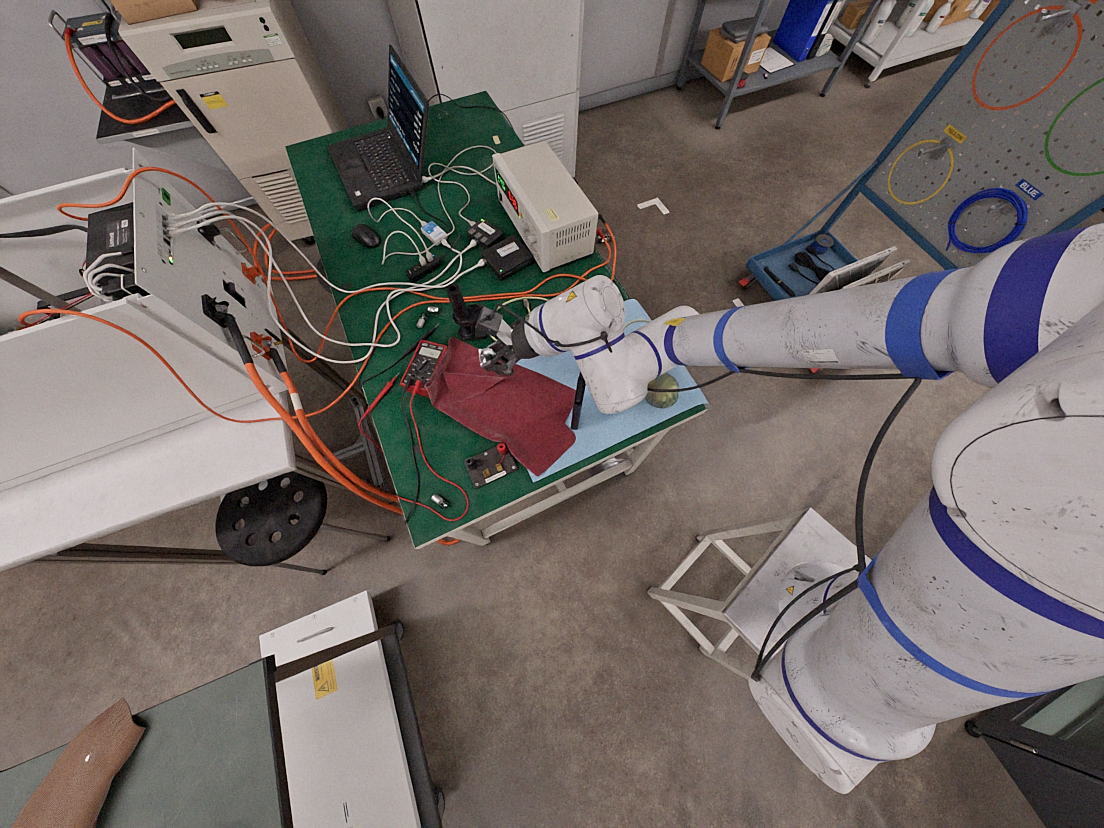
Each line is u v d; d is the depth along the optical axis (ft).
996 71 3.988
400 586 4.795
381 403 3.059
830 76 8.410
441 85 5.025
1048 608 0.611
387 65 6.450
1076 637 0.613
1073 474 0.459
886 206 5.370
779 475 5.349
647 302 6.488
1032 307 0.781
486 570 4.869
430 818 3.605
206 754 2.125
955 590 0.742
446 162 4.165
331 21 5.734
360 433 5.573
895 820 3.949
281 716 3.813
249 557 3.505
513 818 3.953
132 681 4.398
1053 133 3.809
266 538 3.570
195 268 2.458
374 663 3.990
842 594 1.128
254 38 4.322
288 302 6.473
